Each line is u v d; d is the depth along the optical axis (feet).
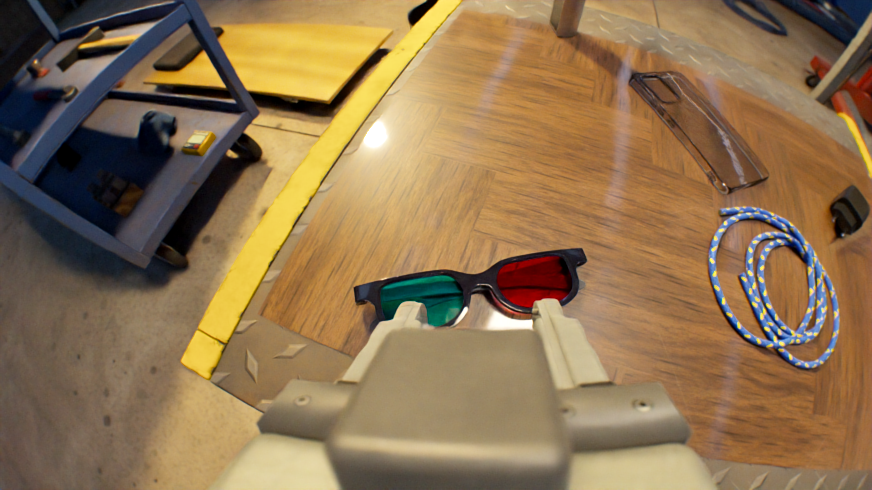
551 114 0.934
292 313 0.703
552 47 1.099
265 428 0.222
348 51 3.316
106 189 2.025
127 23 1.828
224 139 2.369
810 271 0.655
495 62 1.057
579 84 0.998
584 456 0.174
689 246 0.731
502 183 0.828
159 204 2.246
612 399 0.222
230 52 3.571
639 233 0.752
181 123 2.662
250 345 0.676
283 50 3.445
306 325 0.691
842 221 0.682
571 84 0.998
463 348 0.195
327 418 0.230
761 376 0.574
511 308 0.648
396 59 1.089
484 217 0.788
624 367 0.620
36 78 1.788
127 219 2.206
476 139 0.896
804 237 0.720
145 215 2.209
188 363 0.658
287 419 0.228
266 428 0.222
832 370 0.542
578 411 0.216
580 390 0.238
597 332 0.657
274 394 0.629
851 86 2.906
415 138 0.907
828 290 0.641
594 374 0.299
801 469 0.450
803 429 0.494
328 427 0.220
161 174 2.387
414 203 0.812
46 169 2.662
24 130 1.238
